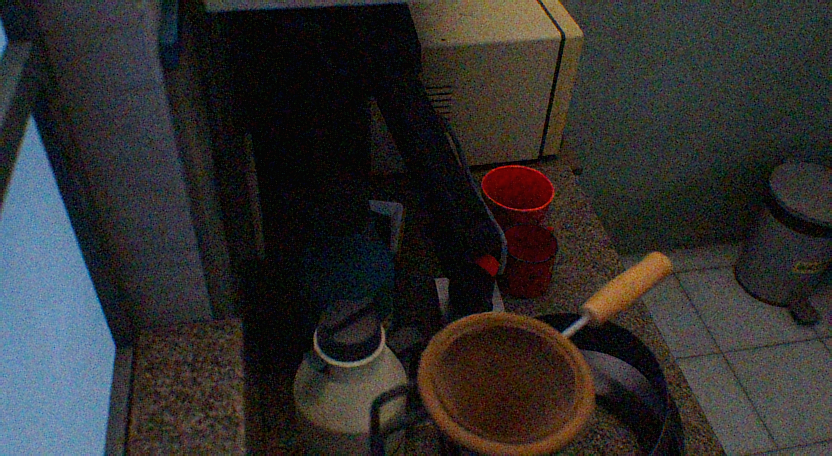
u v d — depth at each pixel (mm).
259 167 1930
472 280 997
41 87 464
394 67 954
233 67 1284
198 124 609
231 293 762
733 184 2306
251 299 978
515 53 1202
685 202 2321
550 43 1203
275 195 1238
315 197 1239
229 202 746
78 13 464
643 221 2344
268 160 1920
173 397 610
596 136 2071
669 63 1948
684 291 2328
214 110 704
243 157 750
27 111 423
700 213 2369
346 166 1350
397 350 760
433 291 1096
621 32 1856
